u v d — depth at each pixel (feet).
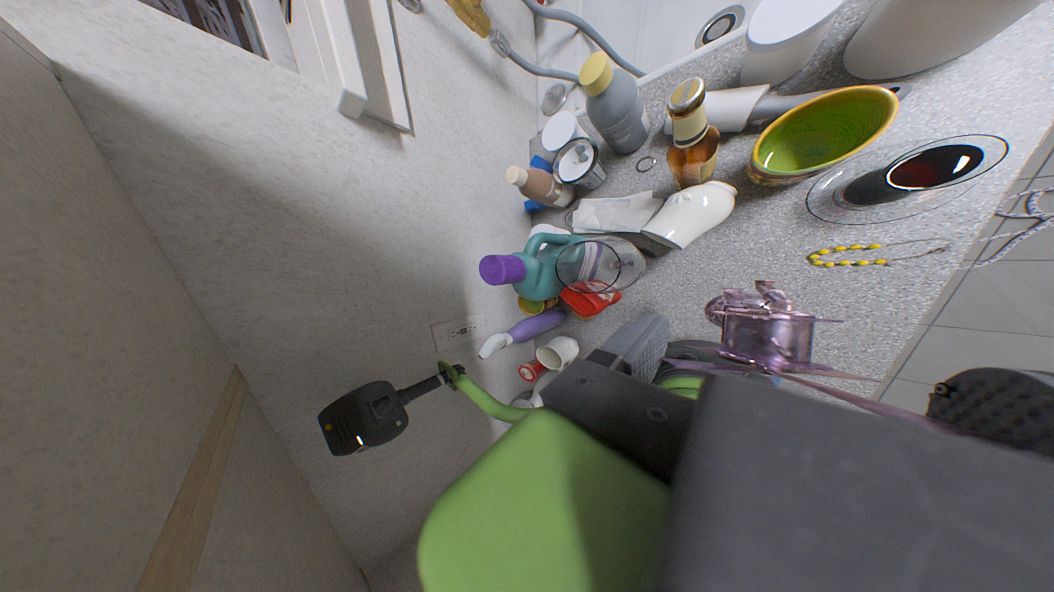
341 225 0.868
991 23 0.530
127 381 0.316
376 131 0.899
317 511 0.892
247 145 0.662
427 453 1.419
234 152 0.646
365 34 0.793
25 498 0.182
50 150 0.356
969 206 0.673
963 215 0.682
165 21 0.536
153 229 0.573
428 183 1.101
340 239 0.874
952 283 2.149
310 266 0.820
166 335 0.442
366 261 0.957
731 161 0.971
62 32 0.458
